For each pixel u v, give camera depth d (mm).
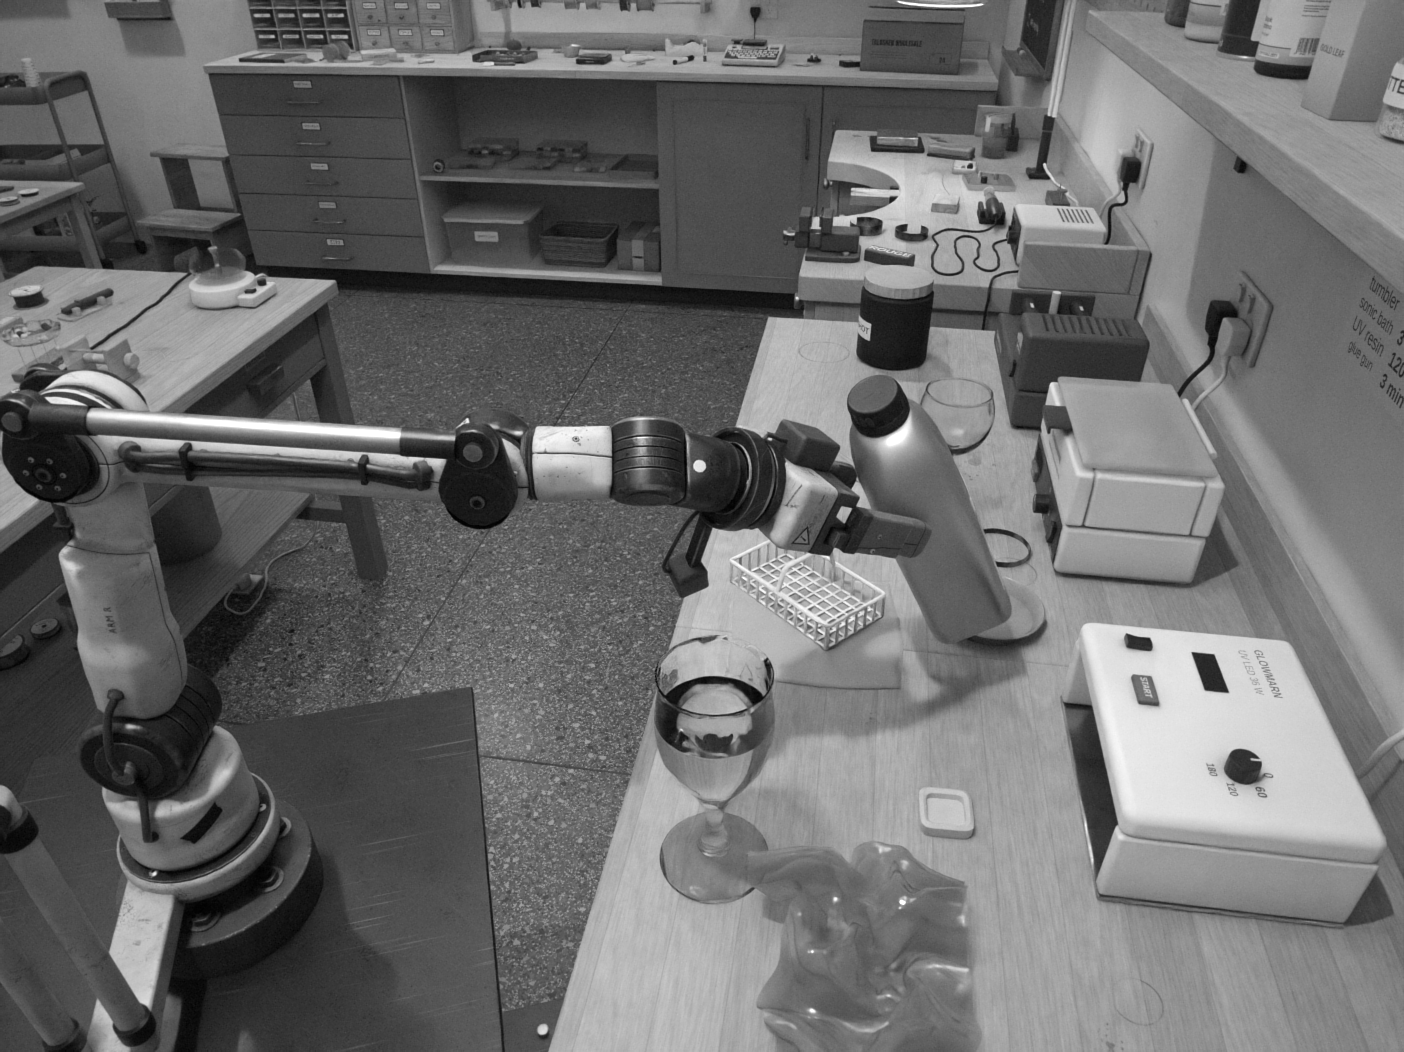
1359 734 782
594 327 3830
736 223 3750
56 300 2014
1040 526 1088
